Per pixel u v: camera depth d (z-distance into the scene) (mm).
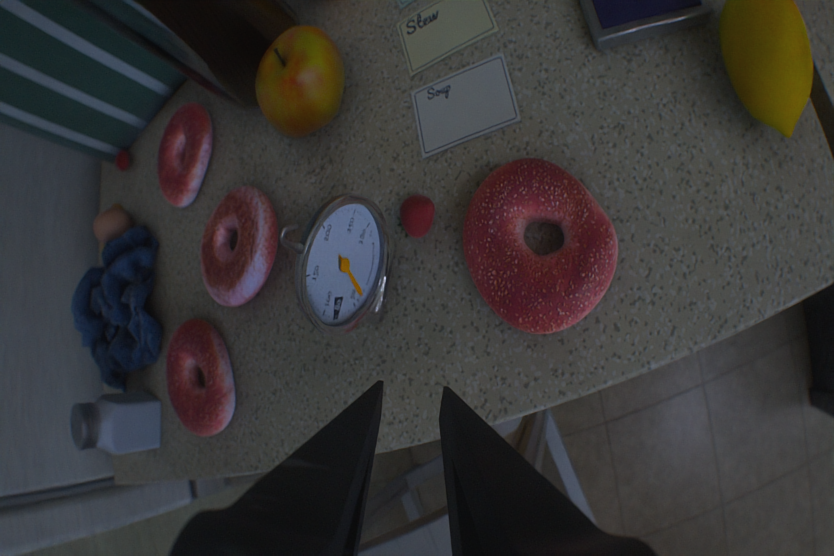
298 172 324
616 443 960
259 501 60
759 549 735
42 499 341
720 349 864
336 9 329
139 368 401
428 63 283
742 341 838
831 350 629
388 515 1206
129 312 389
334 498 64
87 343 388
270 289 323
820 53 163
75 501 377
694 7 196
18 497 311
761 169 183
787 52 137
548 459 1032
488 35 267
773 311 174
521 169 225
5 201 365
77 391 423
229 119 372
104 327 400
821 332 673
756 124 185
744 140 188
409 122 286
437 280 265
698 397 878
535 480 73
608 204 224
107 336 405
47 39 273
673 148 209
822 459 683
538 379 231
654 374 938
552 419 917
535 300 213
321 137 318
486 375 245
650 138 215
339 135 310
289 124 281
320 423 291
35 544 307
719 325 189
